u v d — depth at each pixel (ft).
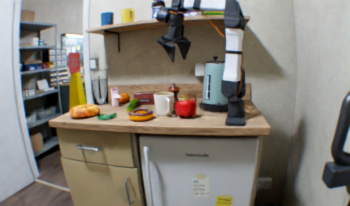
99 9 4.287
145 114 2.762
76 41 11.631
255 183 2.926
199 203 2.882
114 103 3.727
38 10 8.116
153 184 2.944
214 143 2.651
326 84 2.537
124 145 2.819
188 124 2.596
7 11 4.511
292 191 3.705
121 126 2.671
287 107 4.017
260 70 3.977
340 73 2.107
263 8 3.696
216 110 3.108
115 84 4.583
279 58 3.851
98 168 2.998
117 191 3.027
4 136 4.872
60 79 9.820
